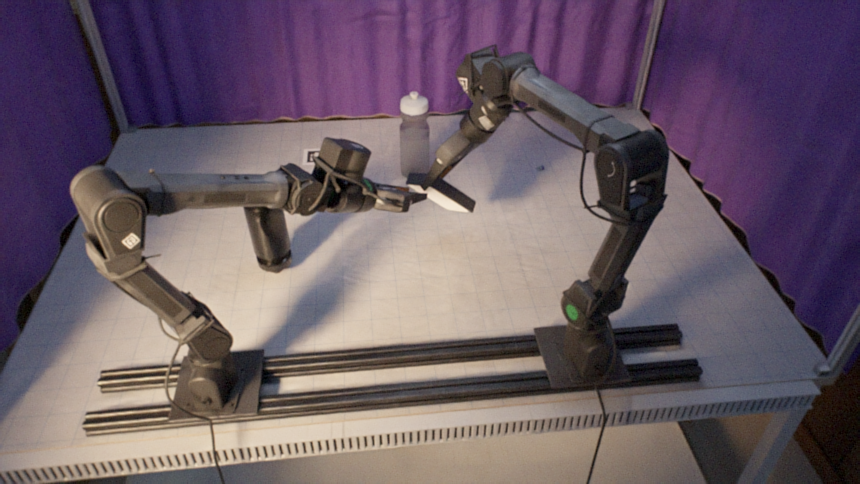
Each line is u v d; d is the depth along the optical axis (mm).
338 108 1893
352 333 1257
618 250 965
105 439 1073
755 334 1269
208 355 1012
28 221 1317
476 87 1138
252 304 1314
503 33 1802
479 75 1114
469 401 1135
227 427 1092
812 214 1263
